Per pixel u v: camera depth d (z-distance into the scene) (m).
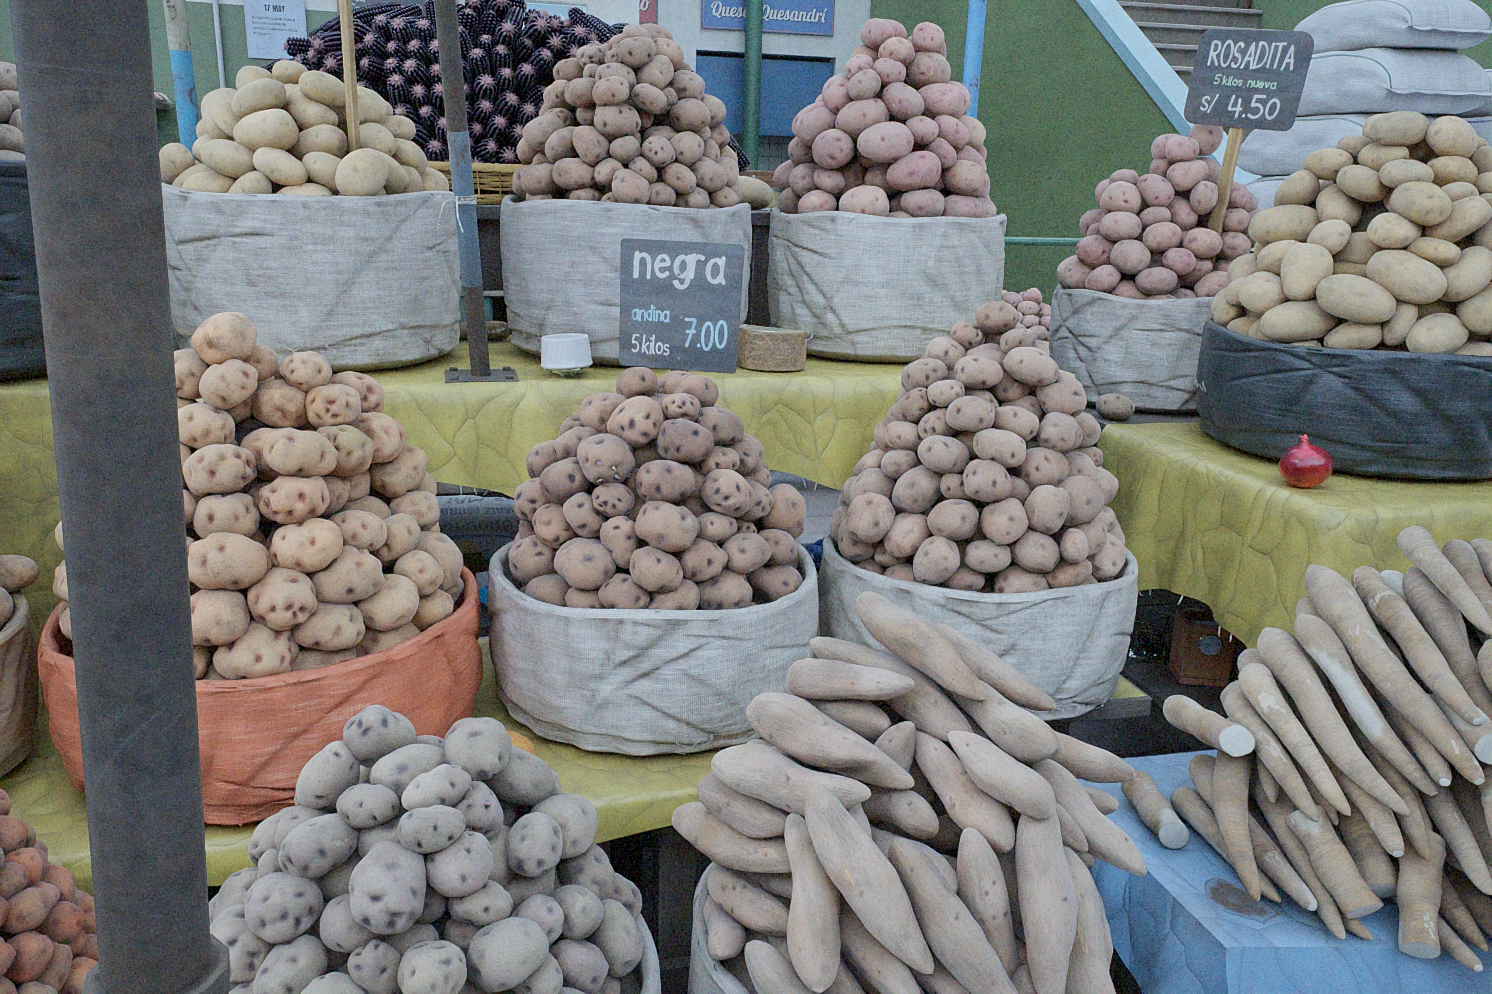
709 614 1.556
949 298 2.230
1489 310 1.907
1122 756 2.721
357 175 1.879
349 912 1.064
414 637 1.493
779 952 1.145
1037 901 1.134
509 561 1.659
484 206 2.464
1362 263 2.049
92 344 0.321
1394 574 1.700
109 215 0.315
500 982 1.064
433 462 1.935
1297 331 2.028
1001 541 1.659
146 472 0.335
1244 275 2.231
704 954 1.269
